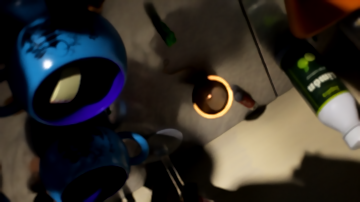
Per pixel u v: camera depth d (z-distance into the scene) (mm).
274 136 729
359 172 672
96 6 362
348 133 572
